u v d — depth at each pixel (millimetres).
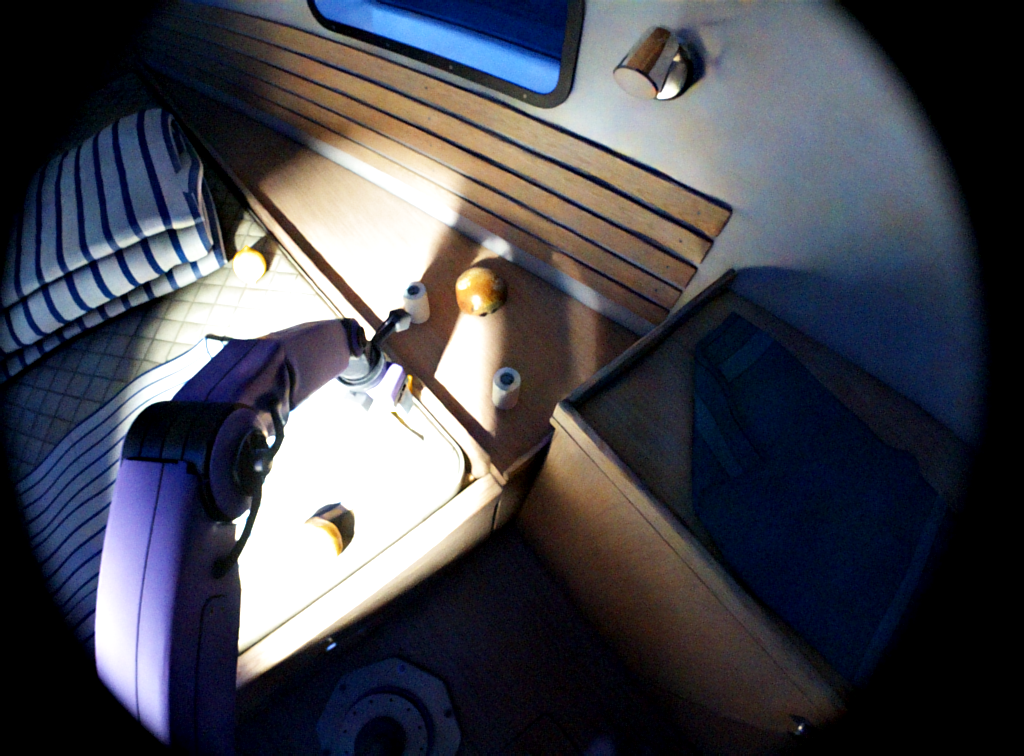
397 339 810
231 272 870
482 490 728
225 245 906
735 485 480
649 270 705
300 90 919
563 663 1149
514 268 903
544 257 831
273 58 889
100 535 600
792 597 420
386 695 1009
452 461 694
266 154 1076
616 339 823
